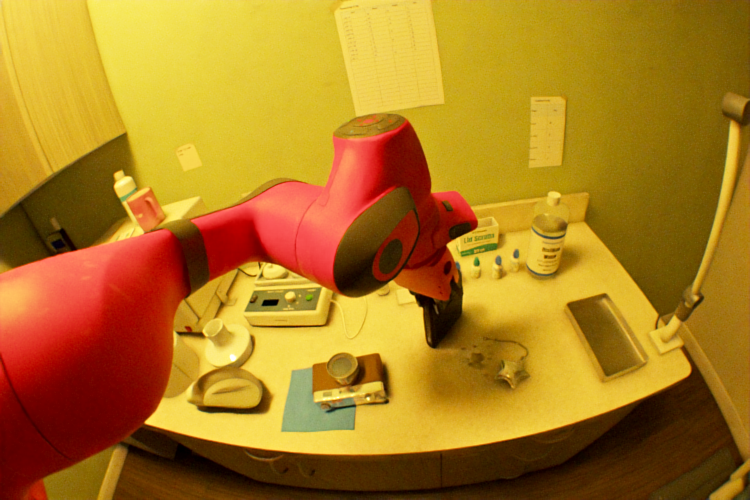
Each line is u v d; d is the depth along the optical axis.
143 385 0.104
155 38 0.527
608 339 0.491
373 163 0.244
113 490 0.874
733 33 0.373
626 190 0.773
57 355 0.068
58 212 0.832
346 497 0.974
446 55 0.594
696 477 0.519
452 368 0.542
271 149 0.733
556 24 0.521
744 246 0.691
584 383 0.440
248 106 0.662
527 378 0.485
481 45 0.574
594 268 0.662
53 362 0.066
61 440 0.060
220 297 0.786
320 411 0.509
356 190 0.240
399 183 0.264
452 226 0.347
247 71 0.610
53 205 0.810
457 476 0.733
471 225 0.356
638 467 0.735
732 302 0.761
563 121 0.663
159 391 0.119
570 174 0.755
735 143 0.185
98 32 0.478
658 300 1.118
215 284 0.777
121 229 0.707
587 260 0.691
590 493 0.742
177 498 0.928
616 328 0.504
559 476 0.855
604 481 0.758
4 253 0.681
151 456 1.113
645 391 0.377
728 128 0.578
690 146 0.651
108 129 0.596
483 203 0.822
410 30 0.561
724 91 0.506
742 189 0.675
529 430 0.403
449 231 0.349
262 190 0.296
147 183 0.778
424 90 0.644
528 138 0.702
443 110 0.672
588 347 0.479
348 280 0.237
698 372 0.925
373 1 0.522
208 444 0.597
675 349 0.412
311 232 0.241
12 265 0.723
